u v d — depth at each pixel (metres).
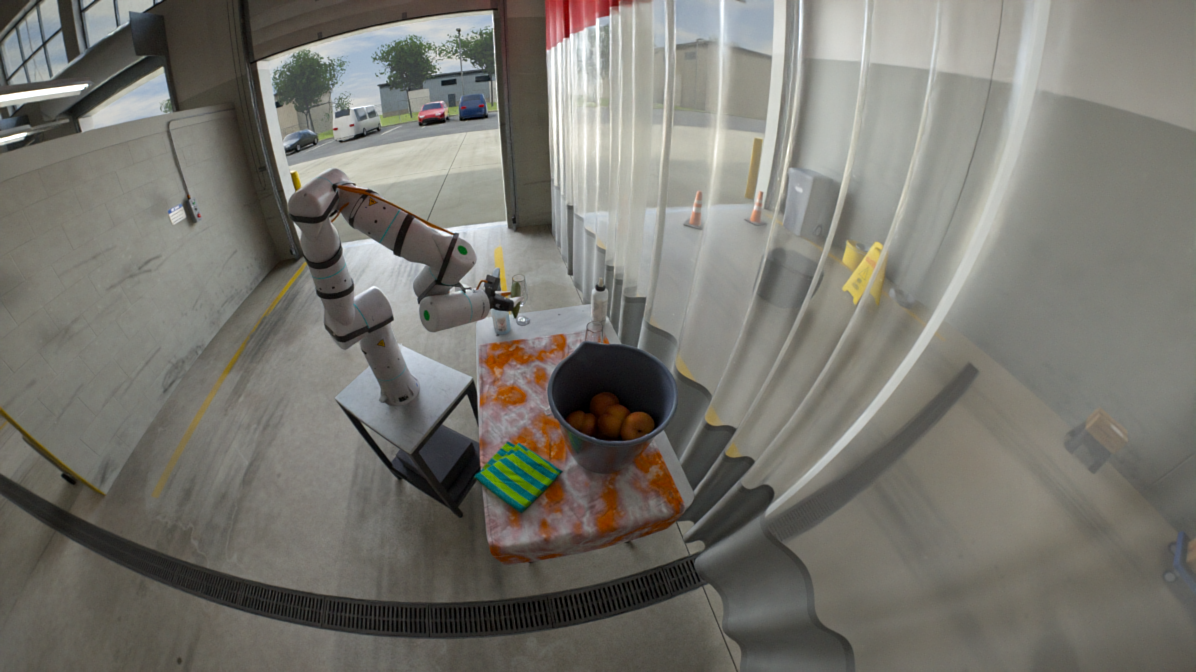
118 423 0.995
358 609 0.794
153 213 1.572
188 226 2.003
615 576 0.994
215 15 1.918
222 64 2.243
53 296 0.674
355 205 0.696
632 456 0.695
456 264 0.803
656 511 0.679
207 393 1.660
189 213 2.013
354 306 0.860
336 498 1.239
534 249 3.567
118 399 1.050
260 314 2.589
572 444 0.716
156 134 1.514
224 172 2.505
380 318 0.914
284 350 2.178
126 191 1.276
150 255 1.543
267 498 1.136
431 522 1.211
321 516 1.134
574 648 0.734
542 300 2.770
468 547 1.119
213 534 0.856
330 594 0.813
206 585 0.631
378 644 0.677
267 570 0.814
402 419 0.994
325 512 1.158
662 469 0.788
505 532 0.652
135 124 1.272
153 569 0.551
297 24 2.285
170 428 1.307
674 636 0.731
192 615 0.481
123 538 0.578
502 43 2.882
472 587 0.956
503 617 0.849
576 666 0.669
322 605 0.760
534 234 3.896
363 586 0.883
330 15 2.347
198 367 1.870
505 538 0.637
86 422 0.751
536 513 0.700
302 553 0.942
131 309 1.312
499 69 3.121
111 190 1.133
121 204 1.236
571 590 0.953
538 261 3.339
